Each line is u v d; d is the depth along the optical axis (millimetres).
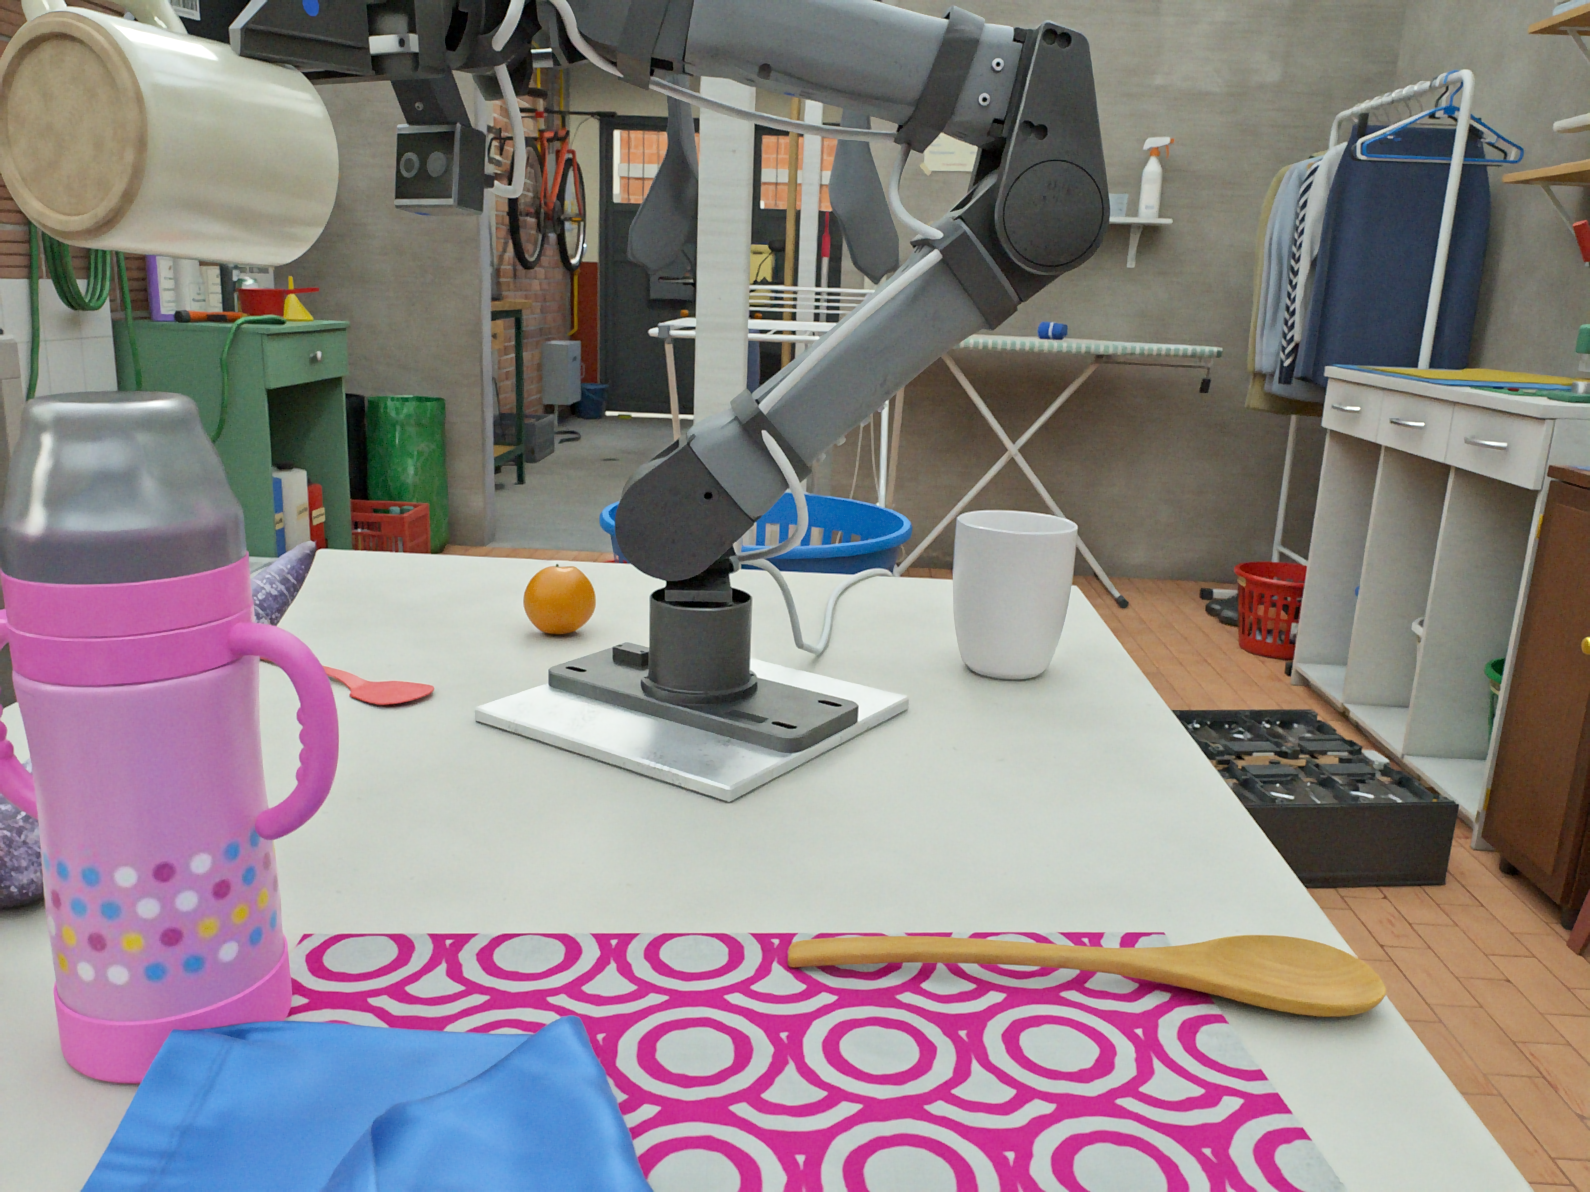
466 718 735
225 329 3400
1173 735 754
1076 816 632
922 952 472
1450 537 2608
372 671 813
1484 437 2421
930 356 688
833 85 651
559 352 8235
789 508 1862
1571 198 3109
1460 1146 395
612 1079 409
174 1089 379
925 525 4619
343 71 538
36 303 3038
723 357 1268
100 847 378
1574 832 2058
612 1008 449
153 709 370
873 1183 367
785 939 501
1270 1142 392
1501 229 3440
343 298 4507
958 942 477
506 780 648
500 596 1012
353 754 674
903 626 972
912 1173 372
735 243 1240
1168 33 4166
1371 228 3435
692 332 2512
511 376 7526
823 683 796
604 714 724
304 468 4045
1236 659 3638
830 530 1838
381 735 703
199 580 373
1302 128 4221
